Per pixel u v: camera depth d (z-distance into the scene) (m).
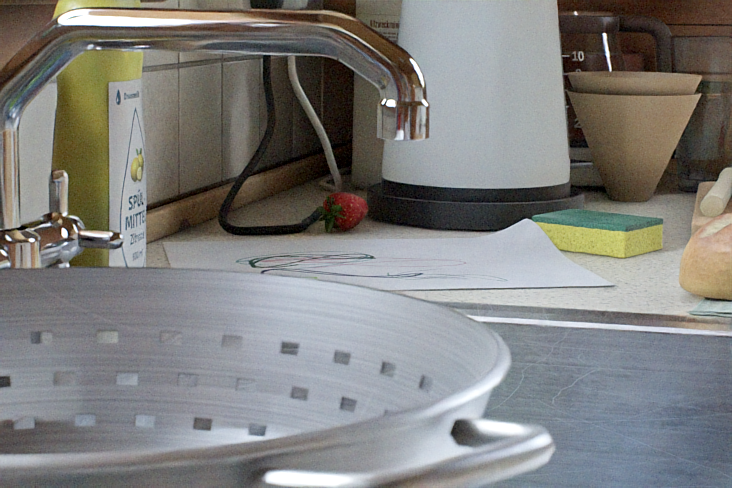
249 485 0.329
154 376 0.527
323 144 1.462
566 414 0.960
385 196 1.362
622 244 1.202
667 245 1.268
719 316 0.976
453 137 1.333
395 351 0.487
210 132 1.396
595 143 1.516
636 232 1.213
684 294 1.063
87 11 0.785
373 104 1.558
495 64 1.326
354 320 0.503
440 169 1.338
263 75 1.373
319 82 1.708
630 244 1.208
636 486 0.954
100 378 0.527
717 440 0.941
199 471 0.327
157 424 0.524
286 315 0.517
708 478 0.944
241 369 0.521
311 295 0.514
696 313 0.977
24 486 0.319
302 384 0.510
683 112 1.496
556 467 0.964
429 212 1.333
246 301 0.524
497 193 1.333
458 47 1.330
